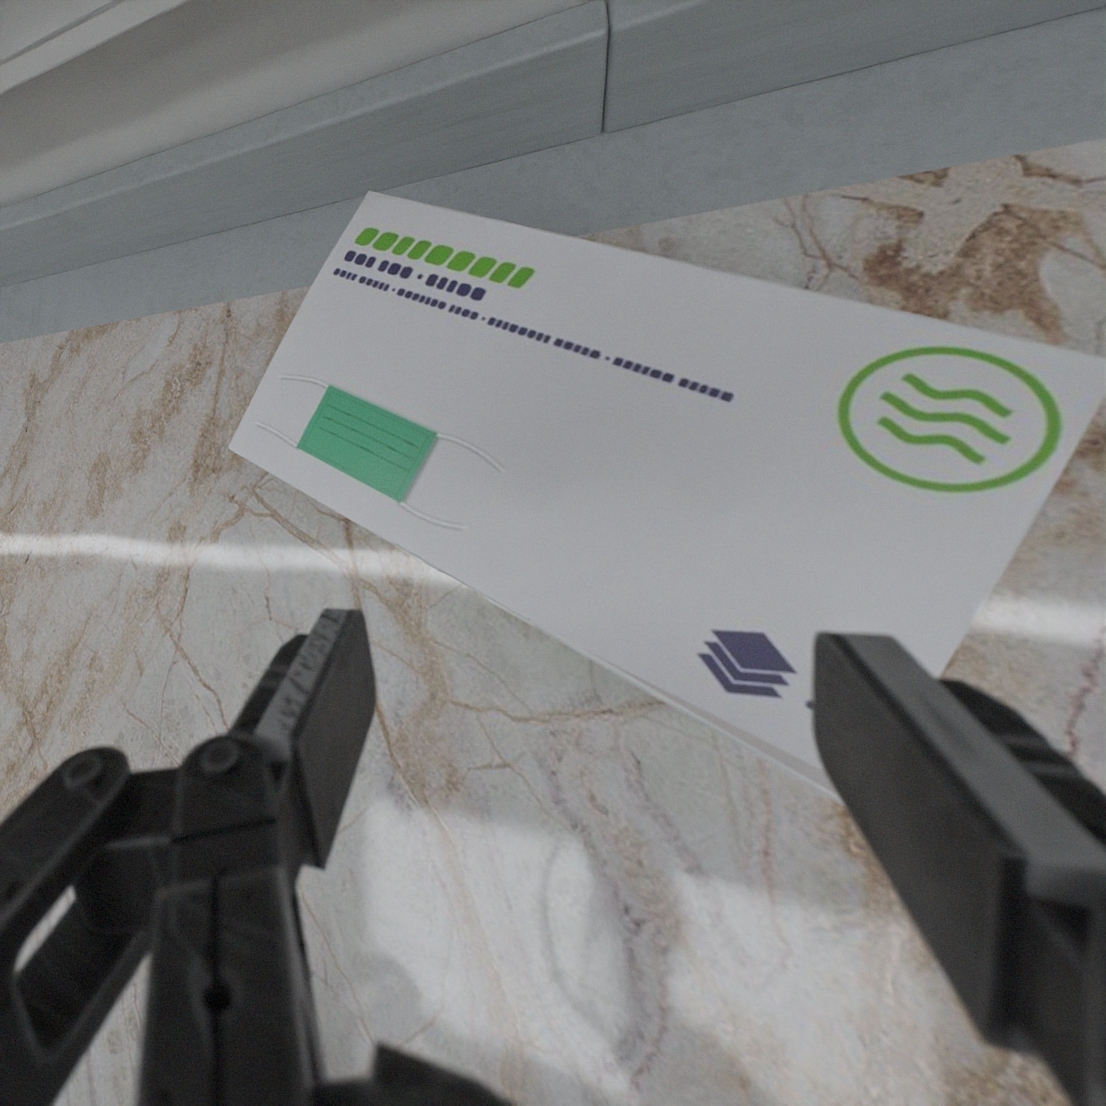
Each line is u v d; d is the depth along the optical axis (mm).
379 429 200
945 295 233
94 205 402
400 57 297
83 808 74
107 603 403
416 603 305
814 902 216
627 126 302
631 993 235
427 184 354
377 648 310
